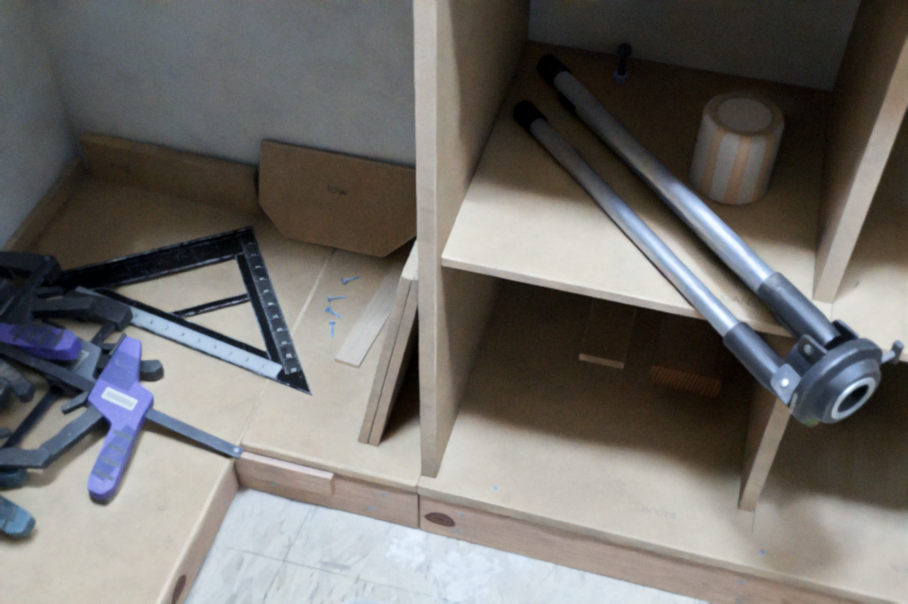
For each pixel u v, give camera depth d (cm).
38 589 127.6
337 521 146.4
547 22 135.3
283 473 142.4
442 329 121.7
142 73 159.1
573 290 110.6
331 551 143.4
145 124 166.2
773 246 113.8
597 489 137.4
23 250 163.0
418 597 139.2
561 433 143.0
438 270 112.8
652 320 156.1
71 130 171.4
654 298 108.8
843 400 99.2
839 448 141.9
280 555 143.0
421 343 120.2
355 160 158.2
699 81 132.2
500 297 158.7
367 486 141.3
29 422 141.3
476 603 138.8
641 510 135.4
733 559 131.1
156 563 129.9
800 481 138.5
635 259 112.3
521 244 113.6
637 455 140.8
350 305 157.3
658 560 135.4
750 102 115.8
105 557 130.4
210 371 149.1
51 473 138.1
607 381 148.7
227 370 149.3
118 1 151.0
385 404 134.1
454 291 124.1
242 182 165.2
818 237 113.8
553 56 122.2
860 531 133.8
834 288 106.9
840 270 105.2
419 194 104.7
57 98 166.0
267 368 148.7
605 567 139.7
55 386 144.9
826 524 134.4
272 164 161.5
